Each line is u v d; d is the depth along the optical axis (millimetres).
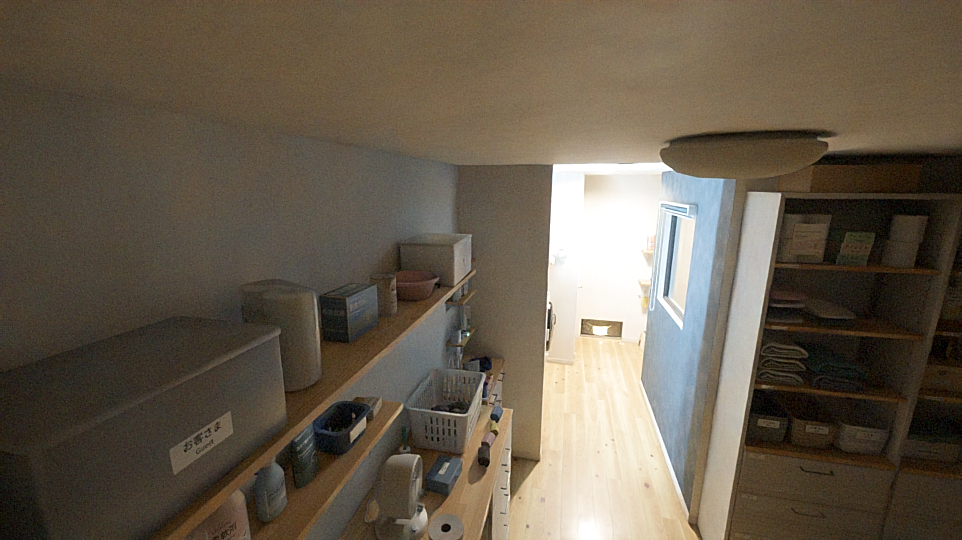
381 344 1163
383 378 1801
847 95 624
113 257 703
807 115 800
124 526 490
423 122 907
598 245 5384
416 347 2188
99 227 680
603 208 5271
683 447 2764
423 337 2289
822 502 1978
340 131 1065
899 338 1781
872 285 2067
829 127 960
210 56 446
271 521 982
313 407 832
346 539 1480
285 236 1128
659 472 3033
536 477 2976
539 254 2823
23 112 578
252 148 995
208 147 875
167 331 706
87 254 665
